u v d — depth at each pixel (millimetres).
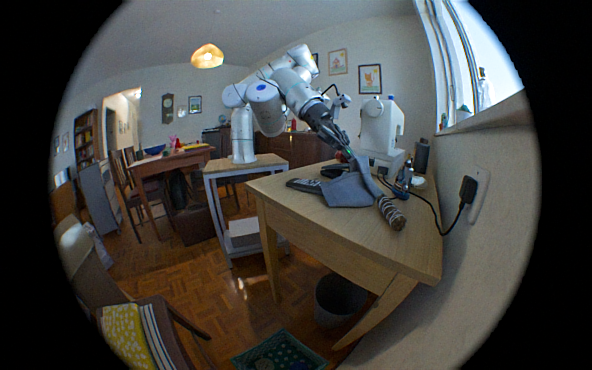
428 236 200
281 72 403
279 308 676
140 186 832
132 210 1390
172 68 1986
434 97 883
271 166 819
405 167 331
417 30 750
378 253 190
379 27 1077
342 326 546
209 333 446
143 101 1795
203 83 2658
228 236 1053
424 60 909
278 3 1000
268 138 2537
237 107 721
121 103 1972
